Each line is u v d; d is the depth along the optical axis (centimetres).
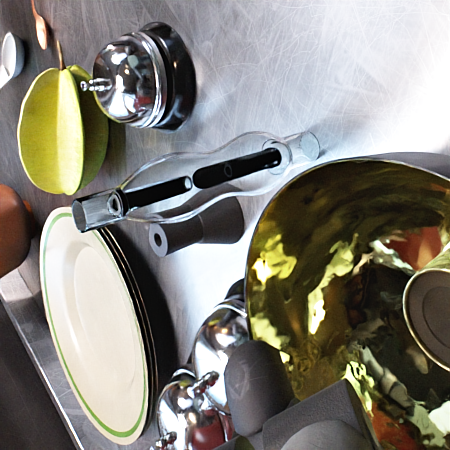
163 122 34.2
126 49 31.7
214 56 31.2
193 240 29.5
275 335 20.4
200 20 31.7
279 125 27.9
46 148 40.0
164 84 32.0
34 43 51.9
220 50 30.7
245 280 19.4
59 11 46.5
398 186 20.5
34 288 61.9
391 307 22.4
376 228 22.0
